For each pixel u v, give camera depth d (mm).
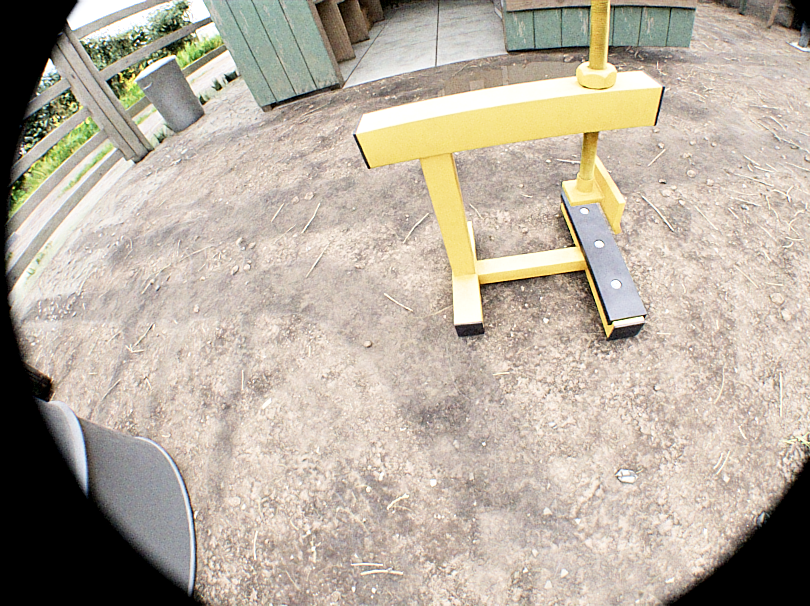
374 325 595
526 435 413
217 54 2832
